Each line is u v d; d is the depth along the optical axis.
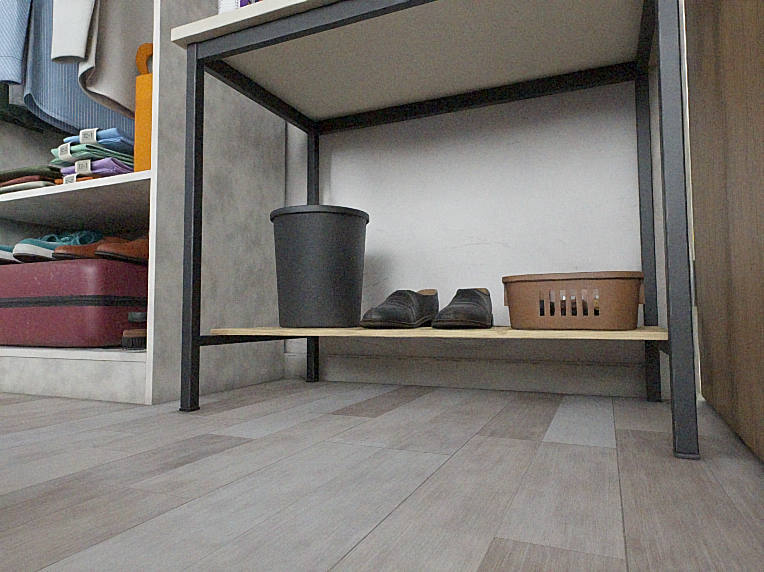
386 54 1.028
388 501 0.475
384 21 0.914
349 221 1.040
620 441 0.695
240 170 1.276
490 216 1.223
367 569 0.349
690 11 0.985
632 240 1.094
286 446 0.678
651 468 0.573
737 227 0.643
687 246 0.622
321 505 0.466
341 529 0.414
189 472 0.569
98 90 1.197
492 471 0.564
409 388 1.208
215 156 1.195
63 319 1.172
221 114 1.219
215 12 1.212
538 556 0.366
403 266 1.308
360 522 0.428
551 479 0.536
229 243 1.229
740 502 0.470
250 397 1.091
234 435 0.743
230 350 1.220
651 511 0.449
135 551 0.379
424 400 1.036
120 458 0.628
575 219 1.144
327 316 1.015
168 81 1.072
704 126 0.865
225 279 1.212
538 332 0.758
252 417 0.874
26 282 1.235
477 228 1.235
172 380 1.055
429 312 1.082
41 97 1.304
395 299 0.999
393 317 0.913
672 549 0.377
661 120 0.643
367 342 1.338
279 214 1.034
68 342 1.169
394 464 0.593
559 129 1.170
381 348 1.320
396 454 0.635
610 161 1.121
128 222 1.537
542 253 1.169
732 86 0.644
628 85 1.116
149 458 0.627
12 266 1.275
